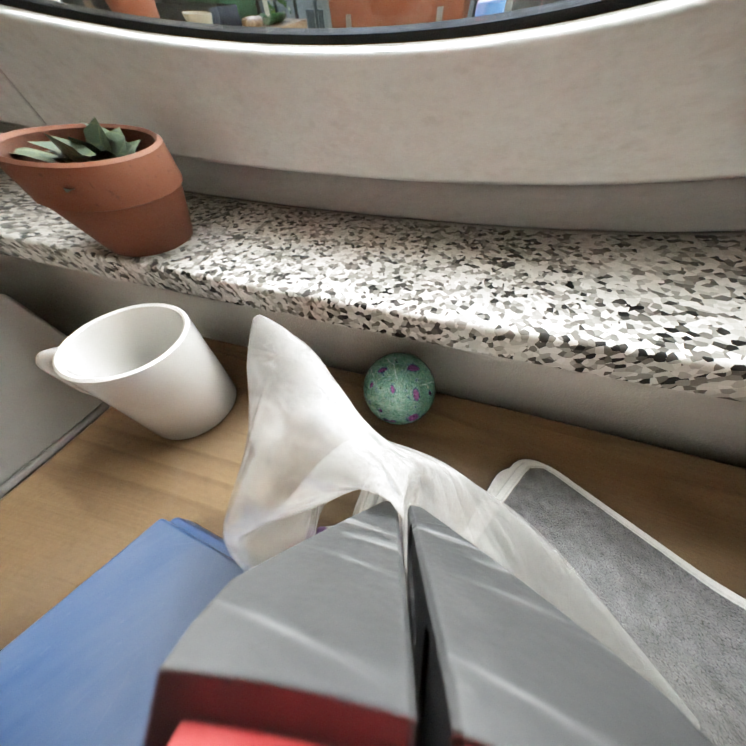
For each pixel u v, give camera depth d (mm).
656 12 169
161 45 244
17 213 318
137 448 273
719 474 238
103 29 259
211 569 173
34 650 149
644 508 224
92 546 229
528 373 256
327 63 214
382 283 227
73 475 263
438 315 201
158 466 261
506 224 268
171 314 252
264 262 255
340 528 67
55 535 236
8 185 359
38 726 134
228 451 265
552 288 212
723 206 226
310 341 325
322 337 312
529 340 187
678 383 179
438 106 209
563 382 252
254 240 279
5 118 344
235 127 263
